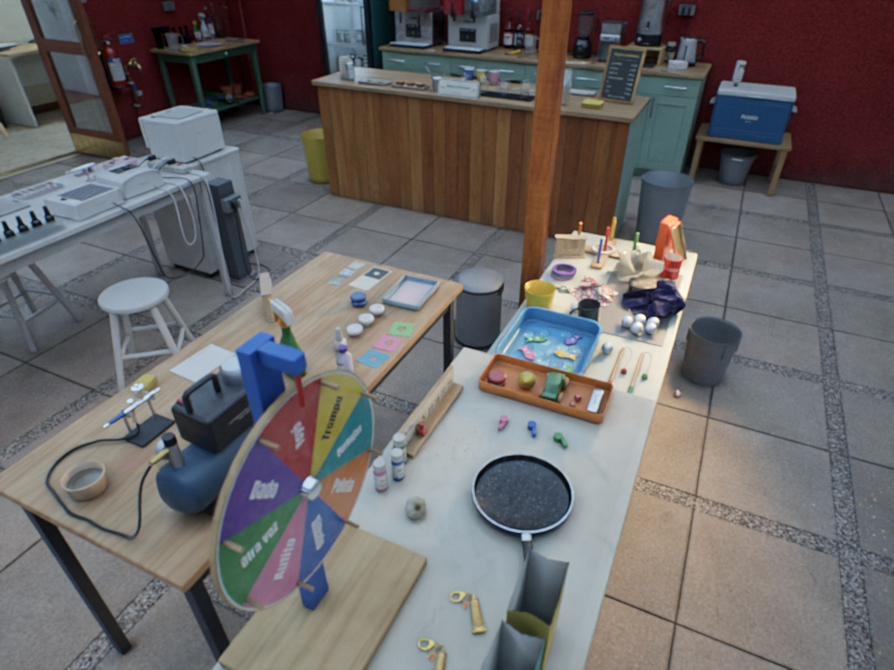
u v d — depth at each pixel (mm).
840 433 2571
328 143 4593
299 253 3965
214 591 1928
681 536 2121
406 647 1052
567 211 4042
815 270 3836
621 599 1917
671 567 2016
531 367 1712
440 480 1374
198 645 1780
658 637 1815
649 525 2159
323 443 903
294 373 737
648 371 1986
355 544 1203
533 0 5385
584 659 1038
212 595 1916
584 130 3703
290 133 6324
